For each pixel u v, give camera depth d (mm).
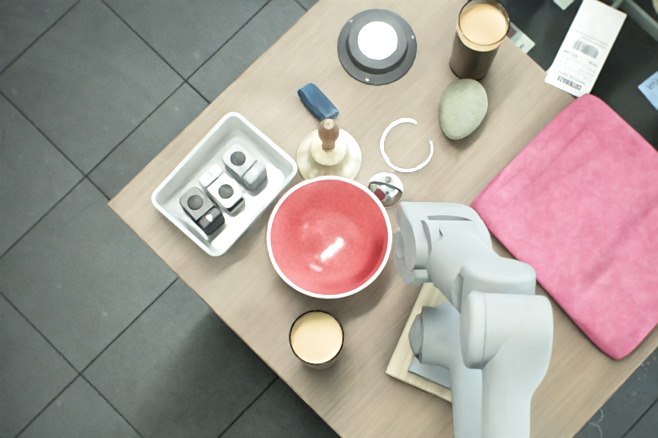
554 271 1318
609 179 1339
